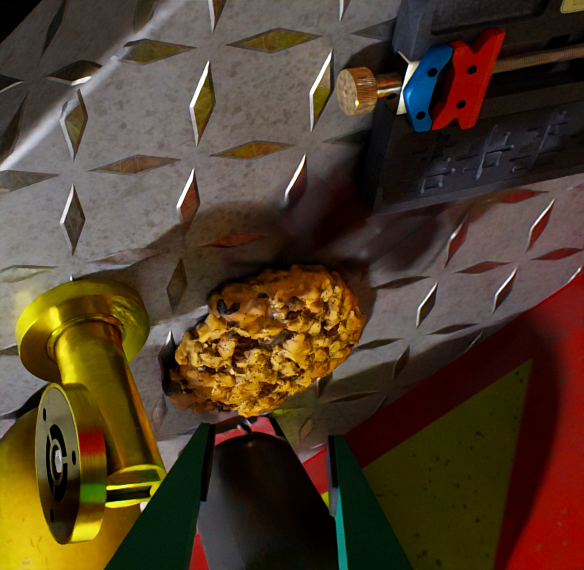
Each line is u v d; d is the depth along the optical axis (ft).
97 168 0.886
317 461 1.494
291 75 0.873
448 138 0.944
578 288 1.324
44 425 0.934
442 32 0.839
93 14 0.848
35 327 0.992
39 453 0.951
